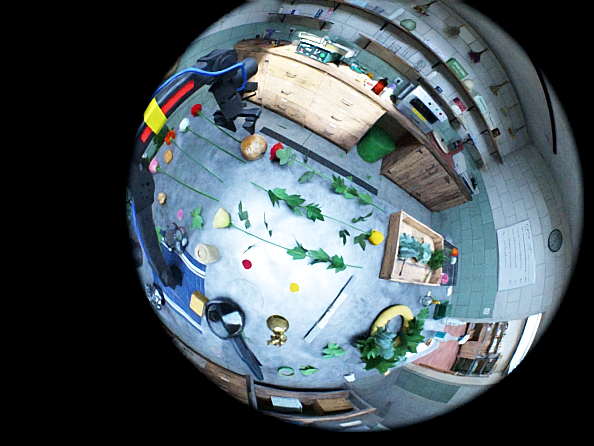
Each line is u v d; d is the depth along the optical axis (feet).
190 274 0.577
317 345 1.011
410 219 2.104
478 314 3.138
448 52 2.233
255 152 1.229
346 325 1.277
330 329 1.172
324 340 1.078
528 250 2.391
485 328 6.164
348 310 1.366
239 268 0.954
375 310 1.528
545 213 1.929
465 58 2.077
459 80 2.746
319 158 5.324
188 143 0.794
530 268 1.960
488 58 1.382
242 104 0.717
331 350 1.007
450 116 4.706
